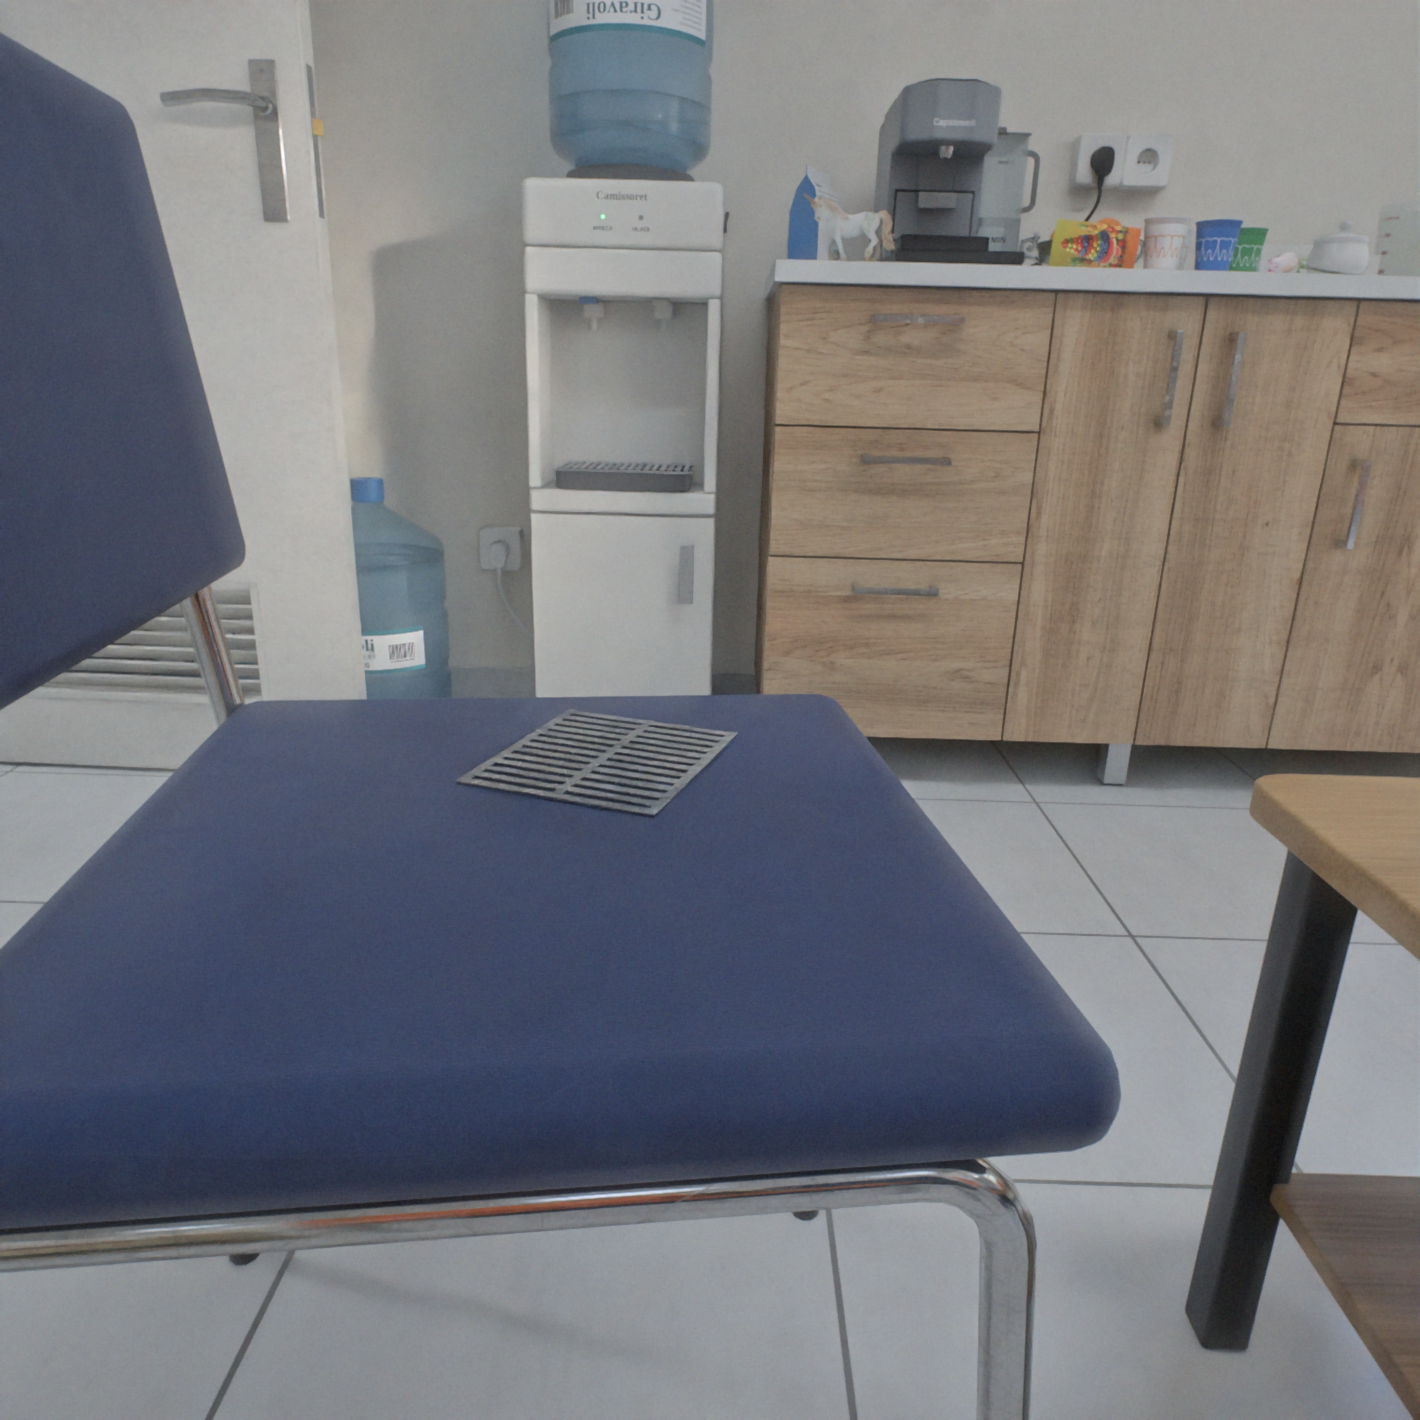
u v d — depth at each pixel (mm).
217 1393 736
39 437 430
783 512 1680
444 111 1896
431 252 1972
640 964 399
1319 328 1581
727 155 1912
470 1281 831
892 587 1718
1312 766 2010
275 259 1548
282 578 1703
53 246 467
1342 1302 655
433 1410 728
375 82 1883
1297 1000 690
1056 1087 351
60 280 468
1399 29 1834
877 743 2069
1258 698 1770
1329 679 1757
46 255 459
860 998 381
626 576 1809
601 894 451
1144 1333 802
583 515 1777
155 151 1509
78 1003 366
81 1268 833
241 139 1498
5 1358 757
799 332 1593
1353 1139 1016
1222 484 1657
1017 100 1877
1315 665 1750
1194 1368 775
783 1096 340
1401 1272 667
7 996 368
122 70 1478
